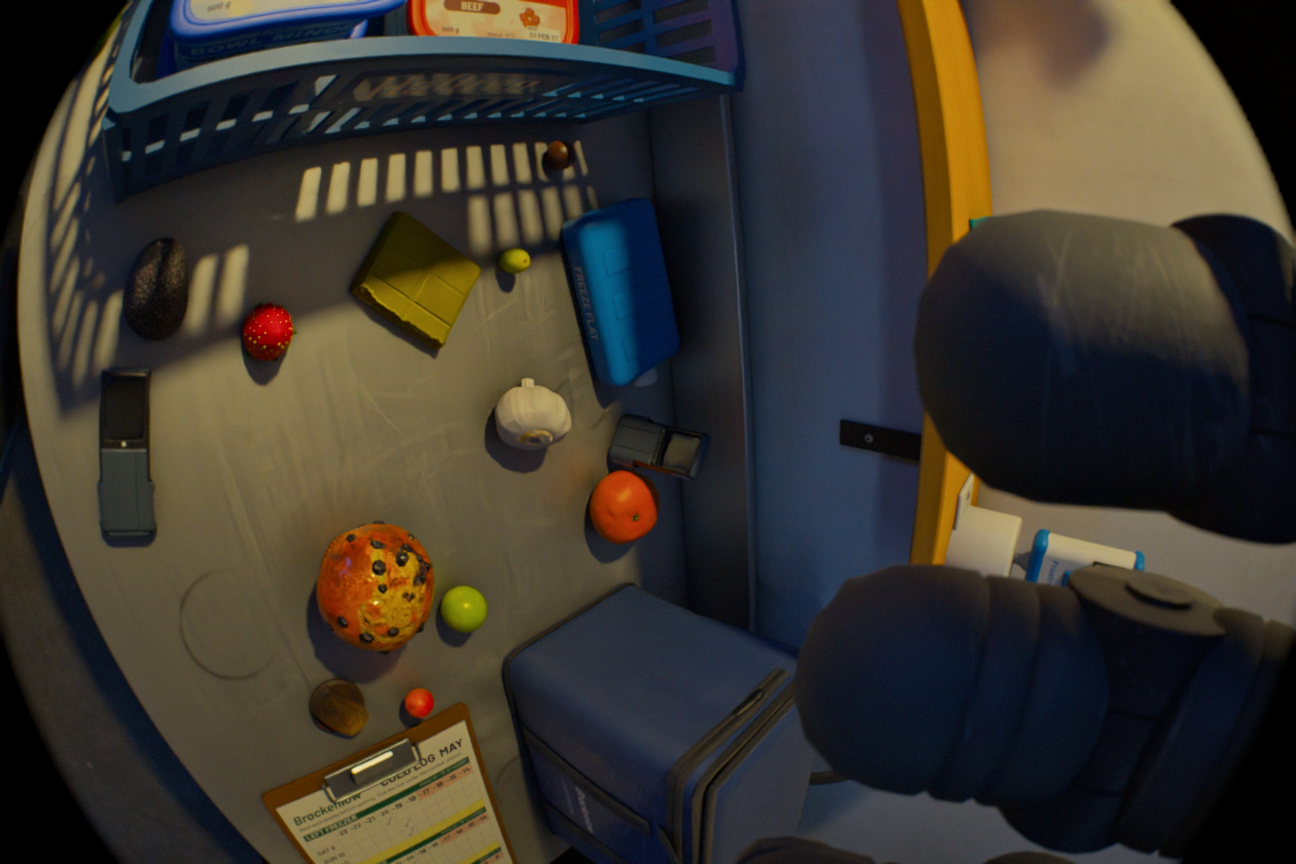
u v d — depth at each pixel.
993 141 0.354
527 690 0.491
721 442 0.610
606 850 0.499
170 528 0.277
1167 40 0.178
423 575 0.360
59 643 0.612
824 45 0.412
